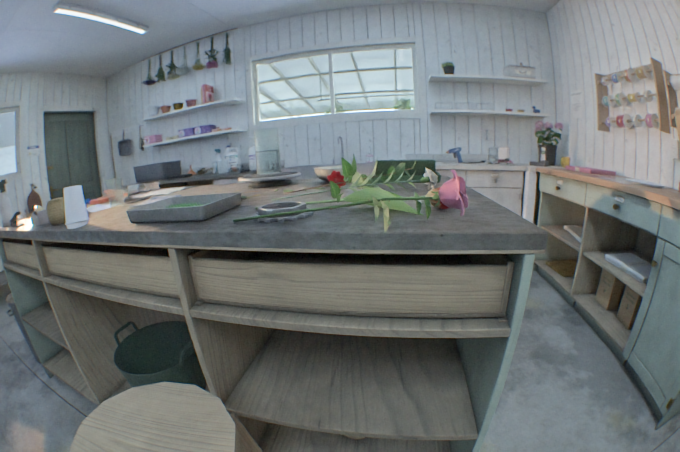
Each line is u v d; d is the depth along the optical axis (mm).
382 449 801
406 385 718
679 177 921
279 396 700
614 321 1206
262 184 1185
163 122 3301
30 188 2320
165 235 531
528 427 863
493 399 495
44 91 2277
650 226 853
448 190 426
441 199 442
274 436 866
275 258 830
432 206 623
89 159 3321
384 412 635
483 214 530
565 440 740
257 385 740
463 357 772
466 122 2680
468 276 471
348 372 787
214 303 601
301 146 3068
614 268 1208
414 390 697
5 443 347
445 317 500
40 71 2097
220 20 2537
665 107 909
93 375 886
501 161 2341
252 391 716
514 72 2272
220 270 564
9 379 856
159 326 1162
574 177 1494
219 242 508
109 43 2303
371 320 521
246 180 1152
